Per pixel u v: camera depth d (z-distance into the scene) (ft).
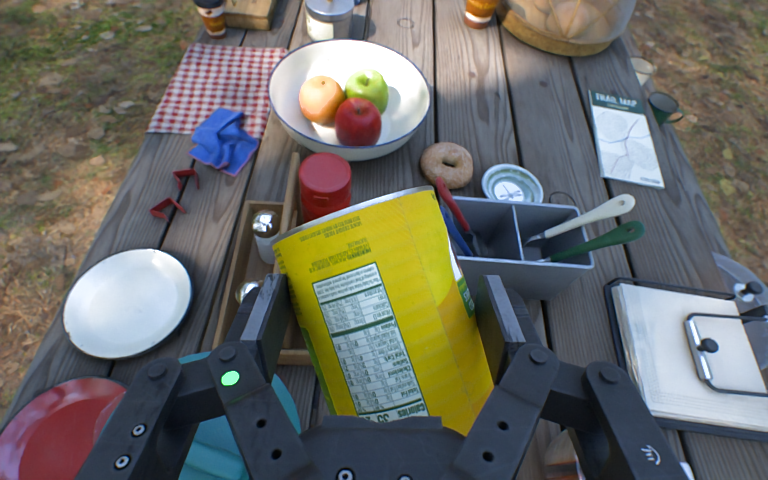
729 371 1.609
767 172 5.993
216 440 0.772
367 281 0.461
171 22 6.422
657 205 2.142
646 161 2.284
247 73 3.853
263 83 3.792
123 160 4.946
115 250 2.790
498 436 0.301
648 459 0.303
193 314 2.615
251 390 0.354
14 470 2.073
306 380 1.511
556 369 0.374
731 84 7.076
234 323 0.448
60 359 2.398
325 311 0.479
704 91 6.903
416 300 0.468
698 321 1.711
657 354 1.616
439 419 0.338
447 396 0.465
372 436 0.322
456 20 2.862
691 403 1.527
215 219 2.997
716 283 1.922
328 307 0.475
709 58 7.439
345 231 0.461
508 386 0.358
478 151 2.217
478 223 1.740
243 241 1.627
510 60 2.680
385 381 0.461
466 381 0.480
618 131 2.393
